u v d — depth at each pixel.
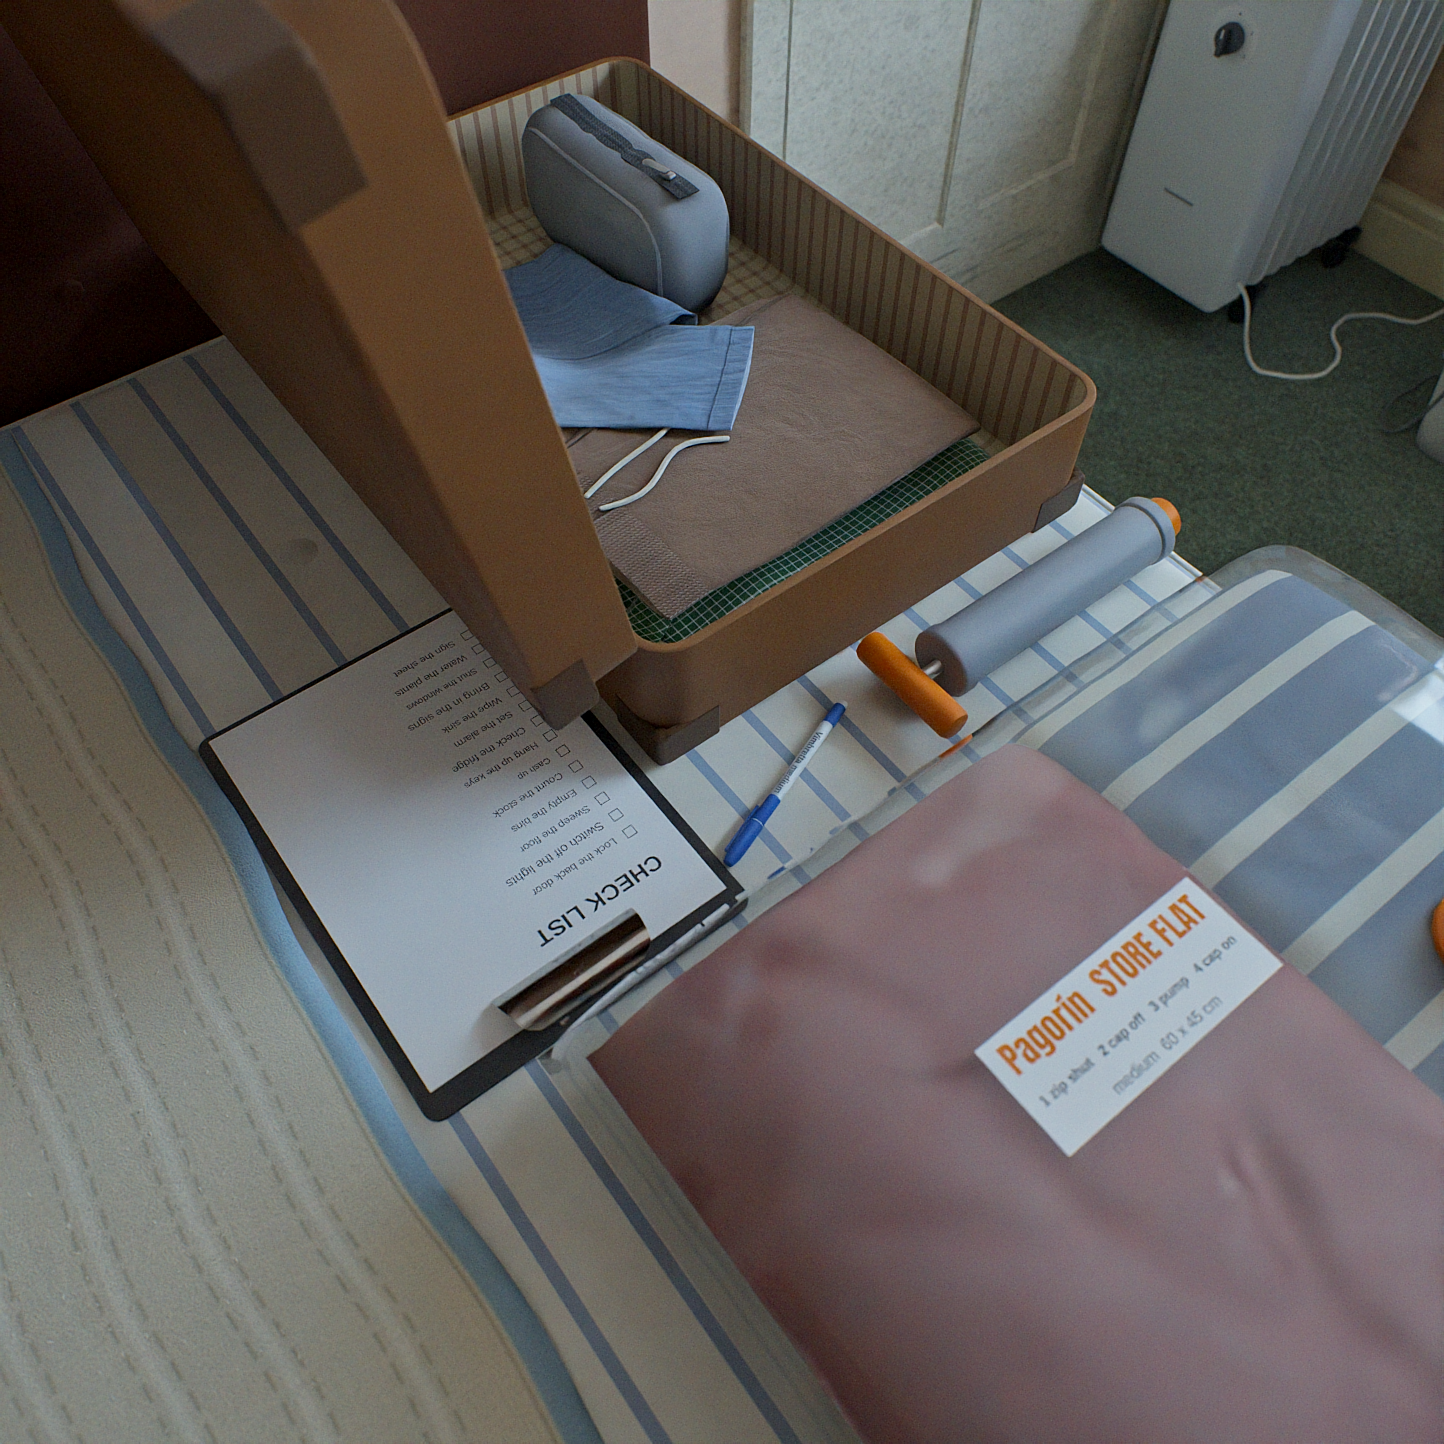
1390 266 2.052
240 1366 0.607
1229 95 1.658
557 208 1.056
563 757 0.813
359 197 0.405
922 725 0.837
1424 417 1.776
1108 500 1.748
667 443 0.892
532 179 1.069
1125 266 2.062
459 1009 0.713
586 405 0.925
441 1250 0.637
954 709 0.798
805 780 0.809
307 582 0.911
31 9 0.604
